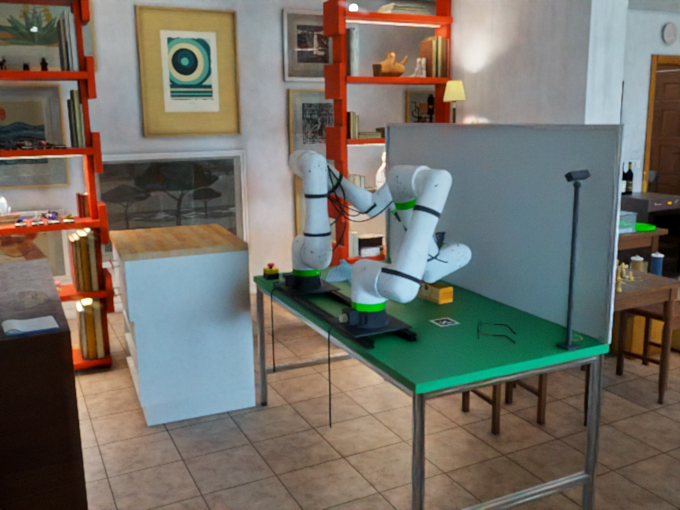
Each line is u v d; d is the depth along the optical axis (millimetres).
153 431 3433
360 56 6167
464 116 5083
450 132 3246
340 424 3481
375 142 4906
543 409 3430
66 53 3898
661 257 4317
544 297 2755
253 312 5505
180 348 3489
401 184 2567
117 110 5292
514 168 2846
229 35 5555
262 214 5996
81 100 3994
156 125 5418
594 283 2500
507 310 2897
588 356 2441
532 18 4342
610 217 2375
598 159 2424
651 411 3581
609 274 2404
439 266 2786
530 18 4358
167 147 5516
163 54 5346
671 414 3542
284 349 4618
